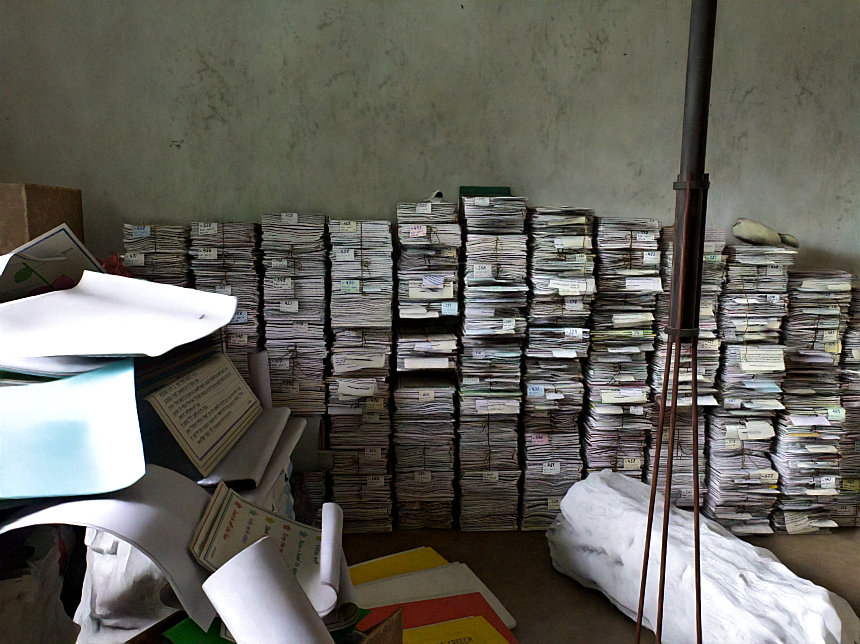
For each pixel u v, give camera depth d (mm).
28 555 1224
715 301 2483
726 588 1747
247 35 2581
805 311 2465
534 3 2634
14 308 1538
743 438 2527
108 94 2577
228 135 2624
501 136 2693
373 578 1888
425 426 2509
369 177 2680
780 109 2752
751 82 2730
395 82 2638
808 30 2717
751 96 2737
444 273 2414
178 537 1104
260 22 2578
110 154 2606
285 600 1012
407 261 2427
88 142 2595
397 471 2544
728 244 2812
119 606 1460
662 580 1163
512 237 2384
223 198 2654
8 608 1130
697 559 1205
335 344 2415
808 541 2534
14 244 2152
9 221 2142
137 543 1011
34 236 2183
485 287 2360
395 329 2768
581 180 2737
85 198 2621
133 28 2552
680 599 1805
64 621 1308
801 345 2534
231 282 2385
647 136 2731
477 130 2683
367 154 2668
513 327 2379
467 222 2416
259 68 2599
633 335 2448
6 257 1709
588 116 2705
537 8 2637
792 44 2720
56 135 2585
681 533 1960
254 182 2654
